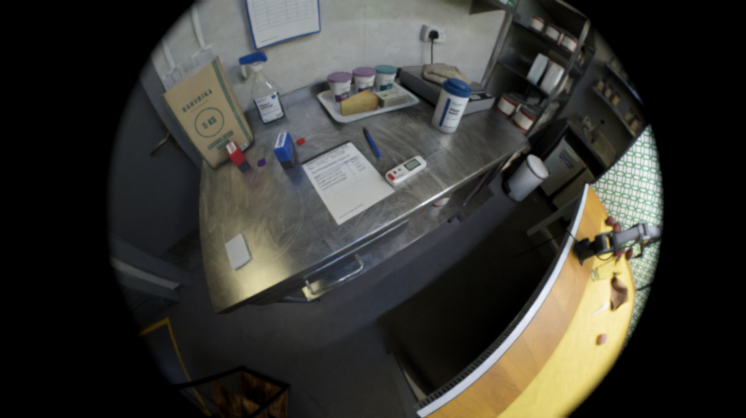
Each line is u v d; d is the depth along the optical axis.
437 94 0.580
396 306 1.087
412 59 0.713
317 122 0.536
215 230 0.339
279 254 0.335
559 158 1.234
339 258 0.390
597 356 0.219
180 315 0.756
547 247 1.336
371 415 0.678
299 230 0.364
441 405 0.265
